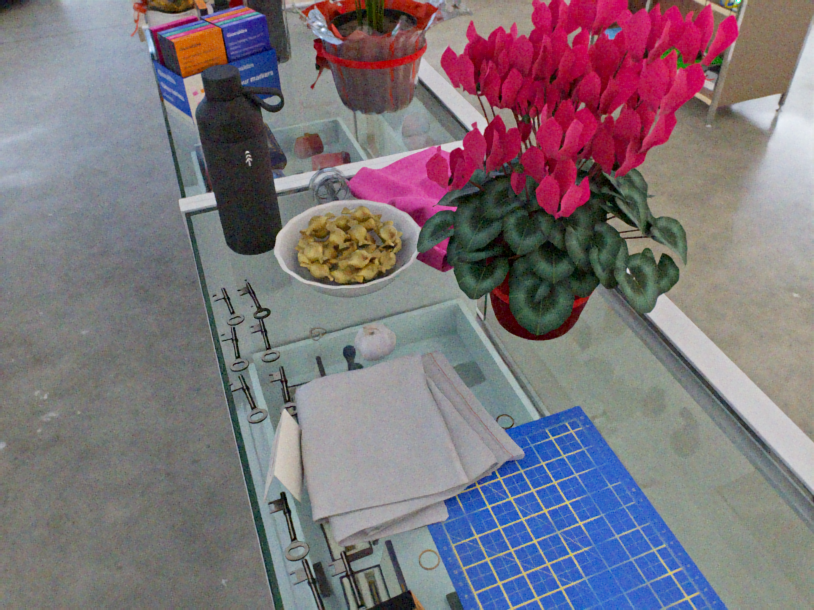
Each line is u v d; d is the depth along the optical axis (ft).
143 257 8.425
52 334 7.405
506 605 1.973
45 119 11.412
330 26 4.000
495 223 2.397
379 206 3.194
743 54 10.020
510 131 2.203
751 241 8.435
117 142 10.721
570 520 2.176
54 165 10.217
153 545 5.496
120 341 7.302
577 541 2.121
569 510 2.204
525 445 2.402
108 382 6.855
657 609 1.953
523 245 2.320
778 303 7.558
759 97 10.712
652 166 9.840
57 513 5.728
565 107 2.032
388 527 2.175
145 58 13.349
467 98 11.650
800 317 7.379
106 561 5.394
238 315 2.938
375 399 2.503
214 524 5.632
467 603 1.980
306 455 2.324
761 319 7.368
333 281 3.093
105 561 5.394
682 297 7.666
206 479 5.967
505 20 14.534
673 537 2.123
